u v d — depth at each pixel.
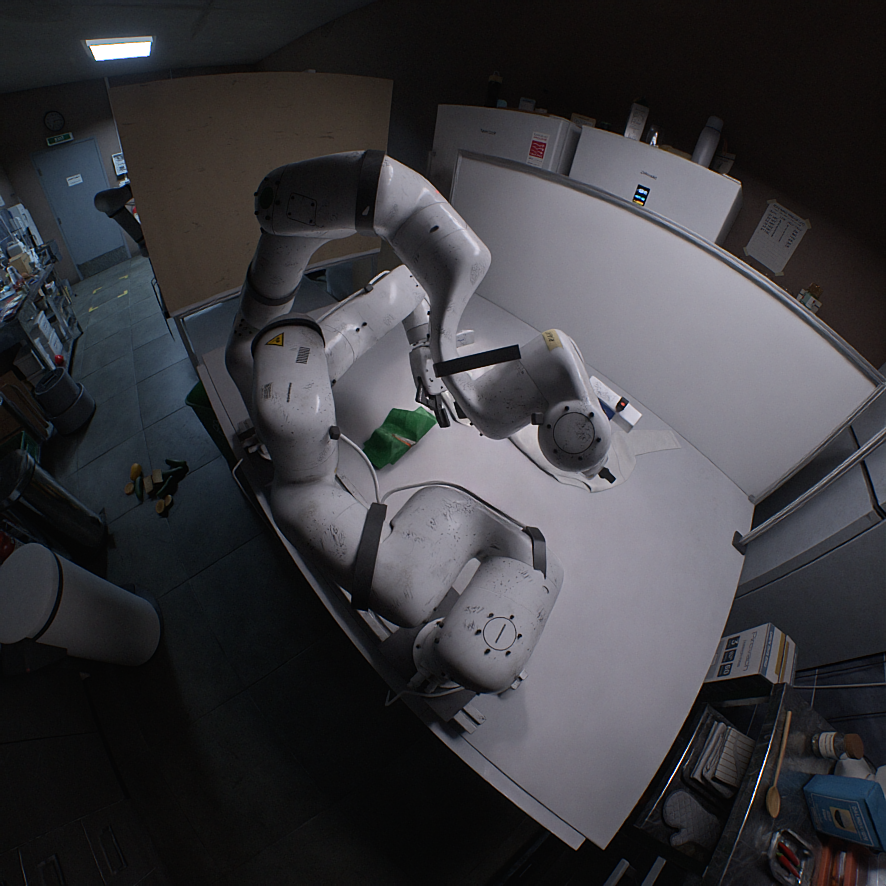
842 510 0.595
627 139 0.759
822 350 0.539
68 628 0.554
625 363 1.086
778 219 0.851
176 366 2.126
